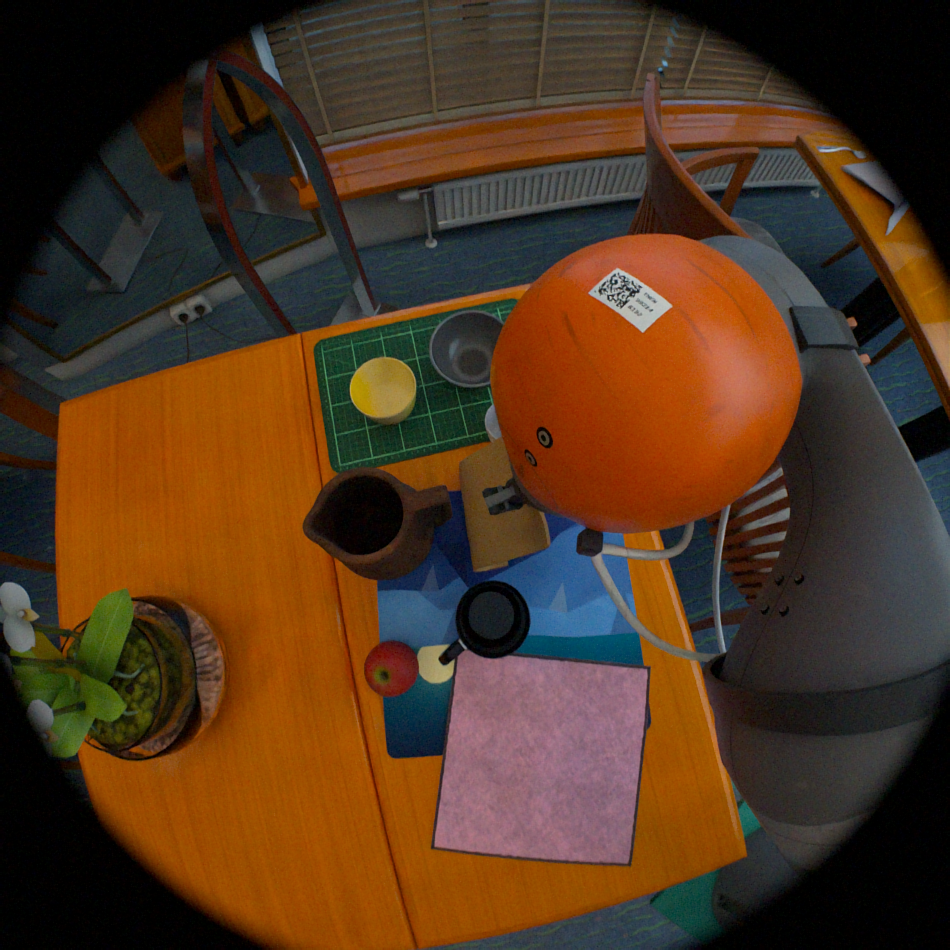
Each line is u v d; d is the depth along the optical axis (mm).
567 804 551
